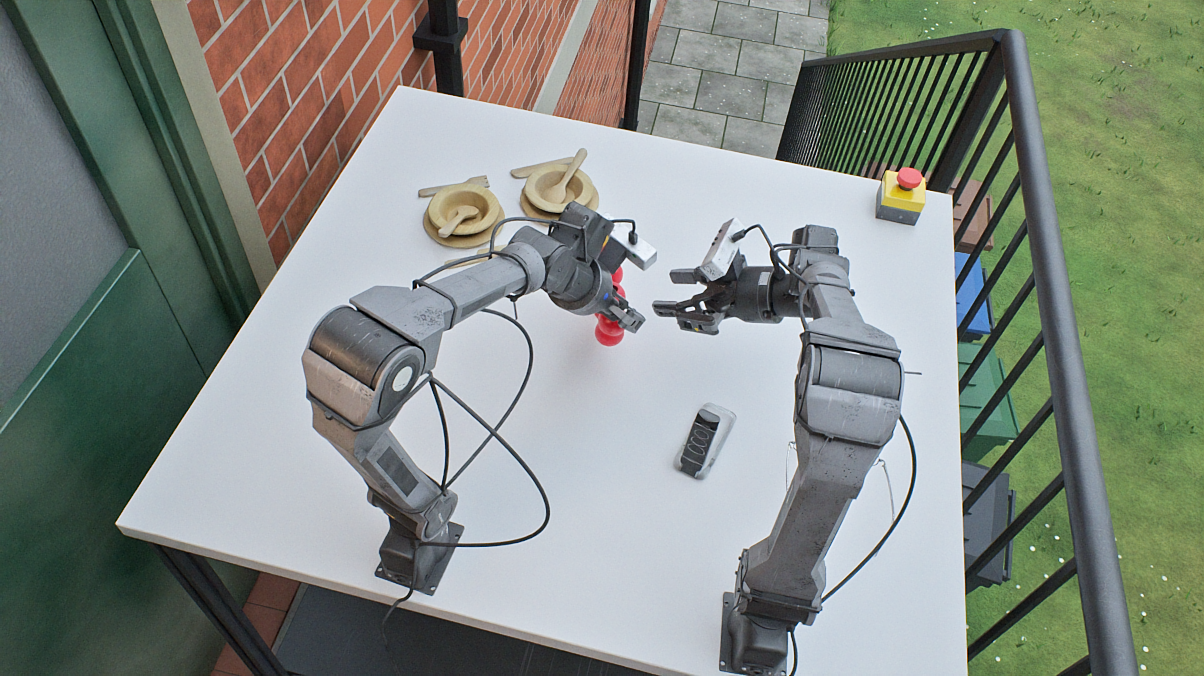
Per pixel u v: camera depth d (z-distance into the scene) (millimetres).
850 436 747
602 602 1040
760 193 1513
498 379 1234
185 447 1137
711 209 1480
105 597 1386
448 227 1349
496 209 1400
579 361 1263
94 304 1227
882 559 1097
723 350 1291
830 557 1094
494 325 1295
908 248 1450
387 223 1414
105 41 1136
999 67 1645
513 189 1482
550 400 1217
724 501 1134
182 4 1144
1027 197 1330
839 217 1487
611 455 1168
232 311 1572
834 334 789
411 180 1481
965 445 1438
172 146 1282
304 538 1068
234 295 1547
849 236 1459
